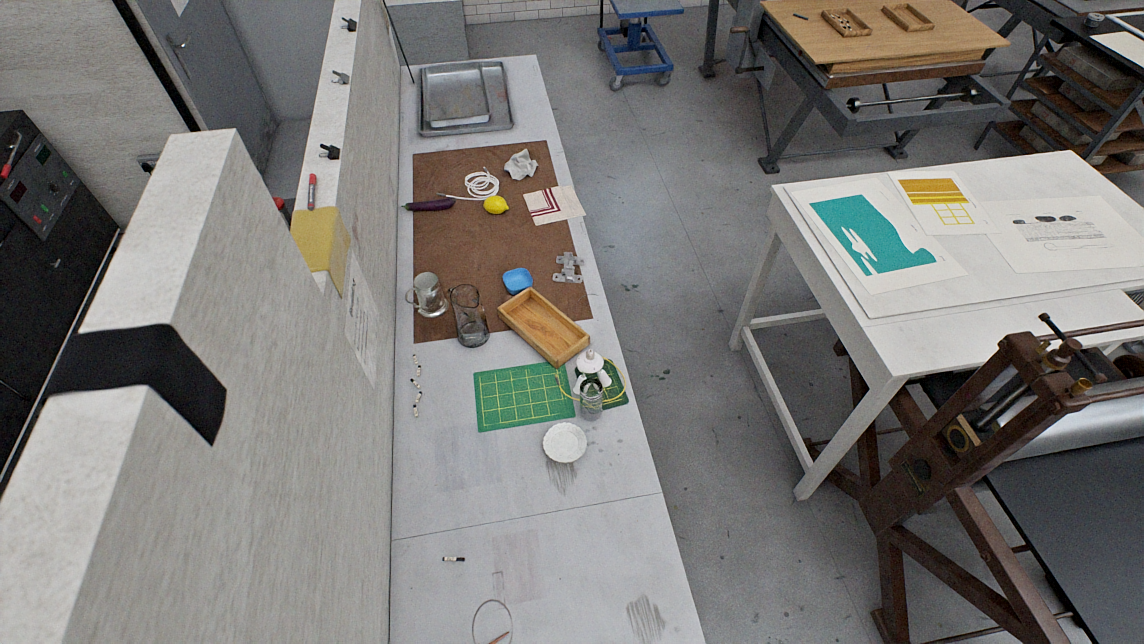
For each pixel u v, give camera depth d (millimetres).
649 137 4245
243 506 775
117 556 533
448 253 2181
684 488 2533
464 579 1443
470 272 2118
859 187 2232
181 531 633
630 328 3104
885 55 3150
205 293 755
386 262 1974
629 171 3985
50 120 3040
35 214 2833
